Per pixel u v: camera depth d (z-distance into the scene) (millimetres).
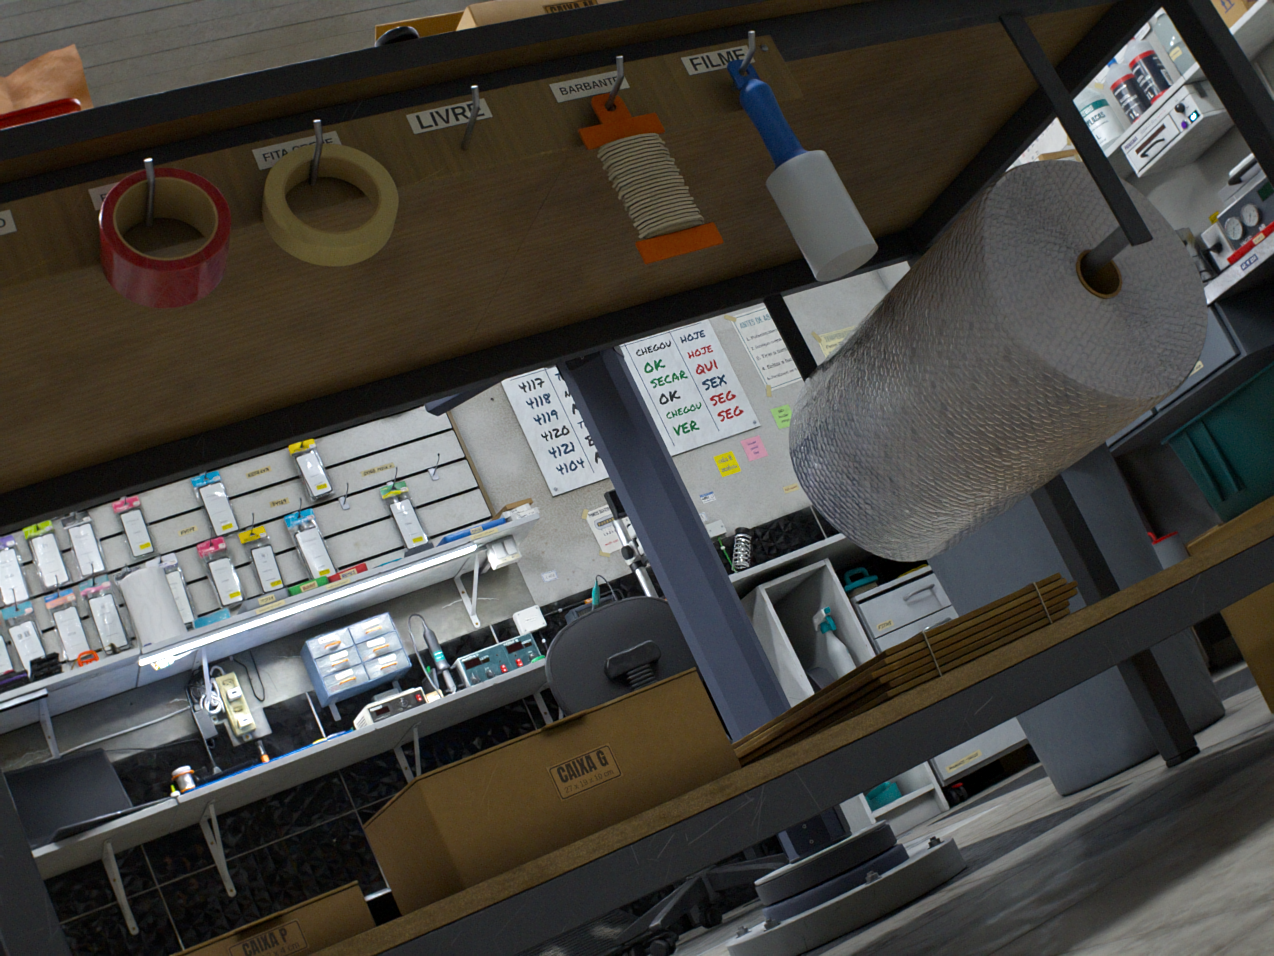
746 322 5612
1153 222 1782
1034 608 1548
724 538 5247
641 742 1342
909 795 4487
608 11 1460
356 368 1946
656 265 2079
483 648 4825
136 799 4305
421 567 4513
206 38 4310
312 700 4586
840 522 2050
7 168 1217
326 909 1222
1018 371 1671
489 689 4376
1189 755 2198
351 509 4841
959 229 1740
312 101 1342
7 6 3772
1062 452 1776
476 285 1877
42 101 1694
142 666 4232
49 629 4406
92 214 1231
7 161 1208
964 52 1864
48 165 1241
